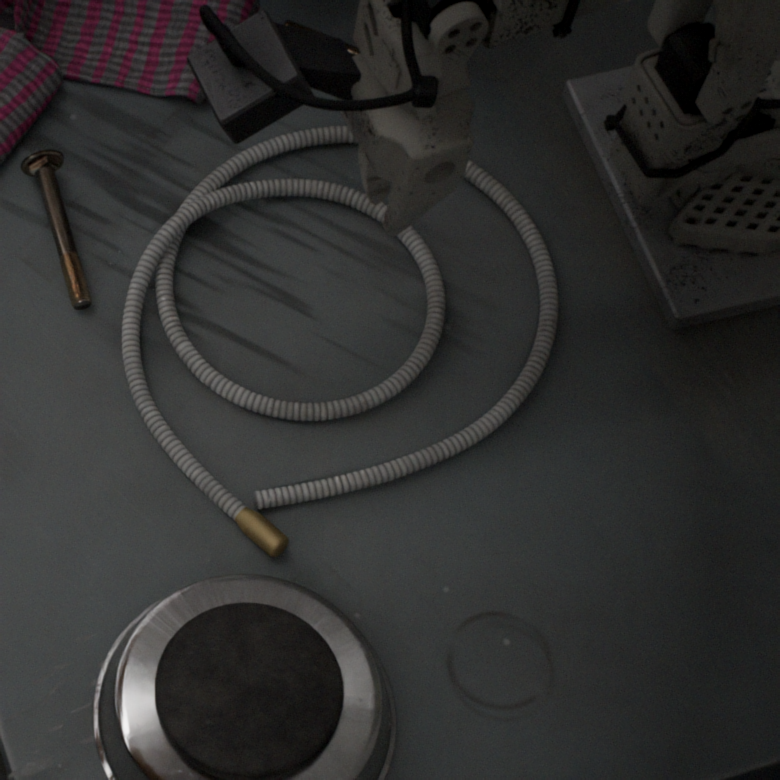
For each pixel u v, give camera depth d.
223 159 1.076
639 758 0.919
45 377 1.019
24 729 0.934
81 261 1.050
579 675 0.938
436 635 0.949
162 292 1.027
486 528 0.973
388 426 1.000
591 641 0.945
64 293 1.041
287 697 0.892
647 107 0.953
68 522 0.981
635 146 0.985
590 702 0.932
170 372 1.018
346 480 0.976
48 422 1.007
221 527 0.978
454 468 0.989
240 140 0.857
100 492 0.988
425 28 0.801
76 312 1.036
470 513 0.977
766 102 0.962
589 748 0.922
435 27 0.789
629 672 0.938
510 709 0.931
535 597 0.956
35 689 0.943
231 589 0.927
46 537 0.978
